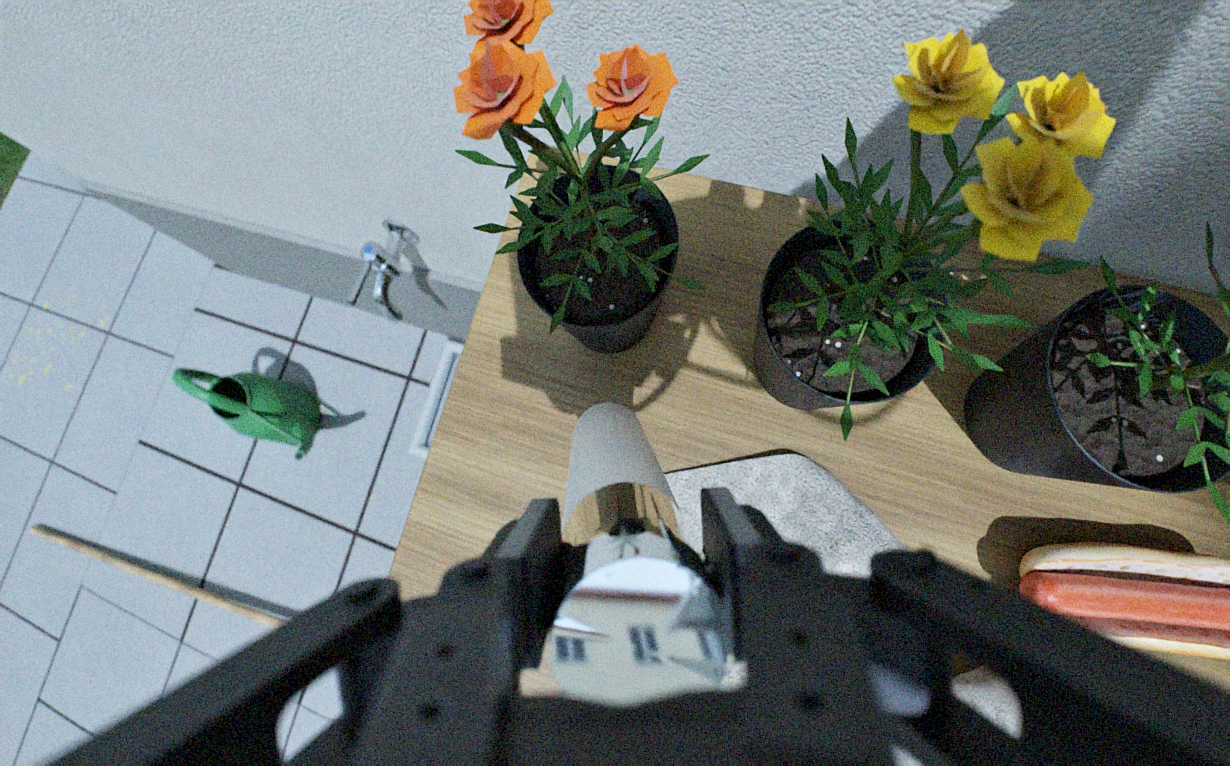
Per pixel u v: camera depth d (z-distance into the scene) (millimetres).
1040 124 127
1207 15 183
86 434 1354
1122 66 211
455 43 333
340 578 1168
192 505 1261
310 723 1104
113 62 495
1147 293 191
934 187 317
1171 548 253
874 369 224
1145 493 260
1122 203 277
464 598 72
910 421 285
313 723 1104
